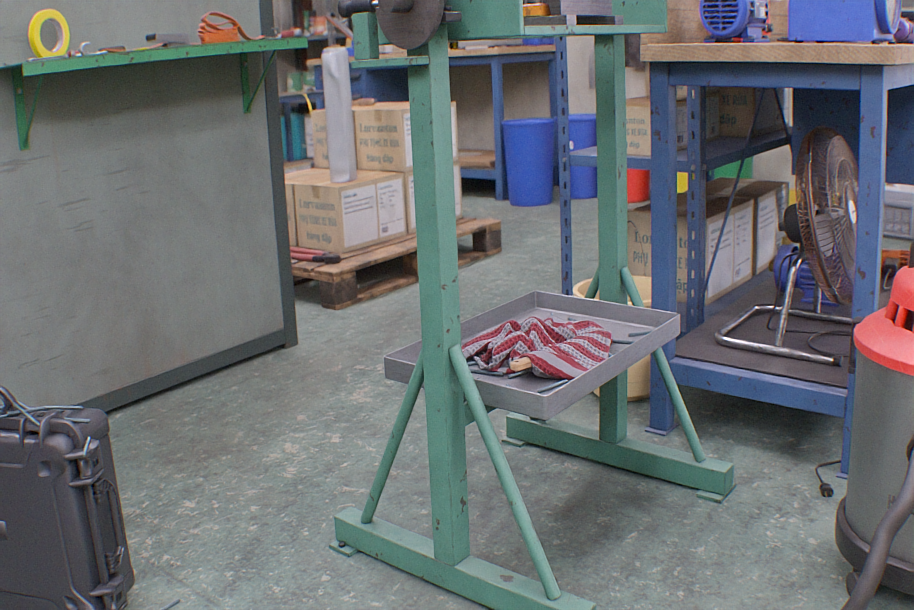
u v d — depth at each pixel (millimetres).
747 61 1837
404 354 1737
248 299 2891
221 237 2778
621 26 1573
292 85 7383
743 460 2035
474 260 4099
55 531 1455
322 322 3319
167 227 2616
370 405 2516
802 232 2162
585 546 1740
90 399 2470
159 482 2109
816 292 2351
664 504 1873
